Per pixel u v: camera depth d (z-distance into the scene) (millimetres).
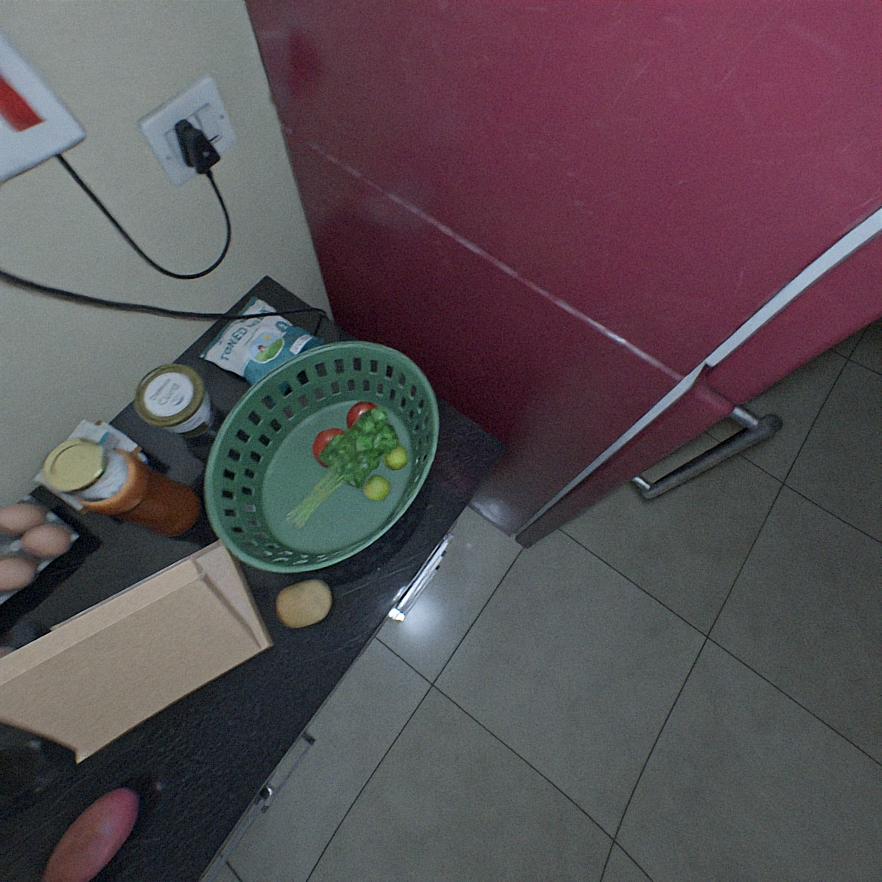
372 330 994
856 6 290
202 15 580
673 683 1498
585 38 355
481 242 590
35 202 547
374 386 793
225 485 676
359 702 1442
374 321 955
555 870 1335
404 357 718
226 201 741
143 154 601
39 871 623
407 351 966
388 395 799
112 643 570
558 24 360
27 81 420
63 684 567
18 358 625
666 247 441
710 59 324
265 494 769
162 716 664
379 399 817
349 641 706
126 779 642
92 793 639
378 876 1312
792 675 1525
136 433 794
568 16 353
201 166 627
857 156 321
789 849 1394
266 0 519
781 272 394
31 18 494
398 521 766
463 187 540
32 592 709
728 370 505
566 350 647
